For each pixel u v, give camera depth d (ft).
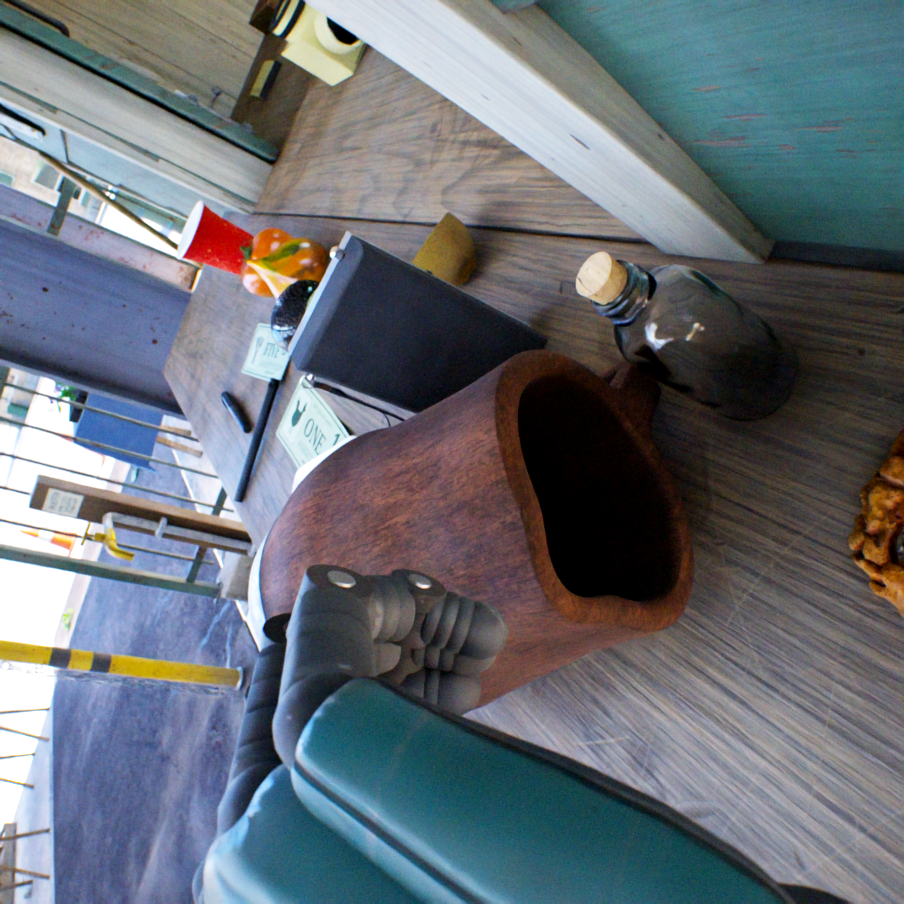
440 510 0.708
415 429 0.804
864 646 0.694
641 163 0.775
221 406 2.923
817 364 0.827
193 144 3.267
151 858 10.412
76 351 4.588
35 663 7.882
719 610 0.841
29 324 4.393
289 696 0.303
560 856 0.232
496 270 1.476
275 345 2.554
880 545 0.677
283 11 2.623
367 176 2.284
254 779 0.320
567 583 0.971
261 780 0.320
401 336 1.138
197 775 9.780
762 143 0.692
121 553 6.060
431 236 1.446
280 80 4.035
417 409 1.226
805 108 0.600
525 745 0.277
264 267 2.260
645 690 0.893
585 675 0.979
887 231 0.727
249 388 2.668
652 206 0.896
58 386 12.651
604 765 0.908
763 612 0.795
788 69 0.561
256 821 0.294
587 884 0.225
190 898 8.852
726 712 0.795
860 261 0.899
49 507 6.511
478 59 0.688
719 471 0.899
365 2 0.663
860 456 0.754
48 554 8.577
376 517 0.772
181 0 6.380
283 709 0.300
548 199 1.389
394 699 0.290
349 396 1.211
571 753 0.958
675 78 0.659
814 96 0.577
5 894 18.569
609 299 0.708
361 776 0.264
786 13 0.500
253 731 0.357
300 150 3.123
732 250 0.924
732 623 0.822
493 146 1.640
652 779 0.845
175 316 4.835
